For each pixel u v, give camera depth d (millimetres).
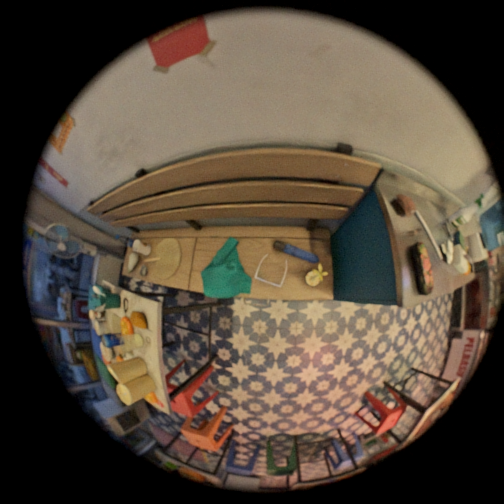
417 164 222
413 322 815
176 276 734
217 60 86
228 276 696
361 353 839
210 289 692
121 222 629
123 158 263
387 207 315
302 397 763
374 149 254
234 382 863
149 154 291
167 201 476
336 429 512
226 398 799
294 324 1001
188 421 460
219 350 971
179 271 742
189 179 371
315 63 89
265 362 917
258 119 241
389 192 331
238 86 155
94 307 582
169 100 150
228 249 738
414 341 735
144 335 366
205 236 795
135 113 140
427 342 665
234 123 250
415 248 249
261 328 1013
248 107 209
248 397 801
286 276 686
